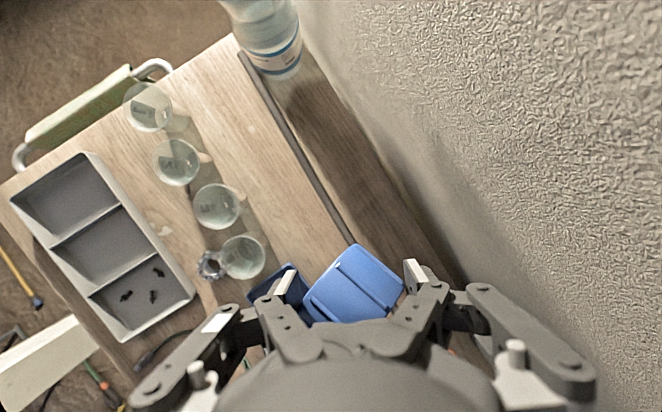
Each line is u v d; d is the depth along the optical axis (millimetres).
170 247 496
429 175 359
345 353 96
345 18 307
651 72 94
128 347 512
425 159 338
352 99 495
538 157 164
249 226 497
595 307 200
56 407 1402
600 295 187
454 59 181
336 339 104
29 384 621
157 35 1244
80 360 752
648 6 84
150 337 511
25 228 485
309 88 476
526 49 131
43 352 667
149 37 1244
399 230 506
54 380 678
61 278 495
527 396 79
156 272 490
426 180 382
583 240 171
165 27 1242
